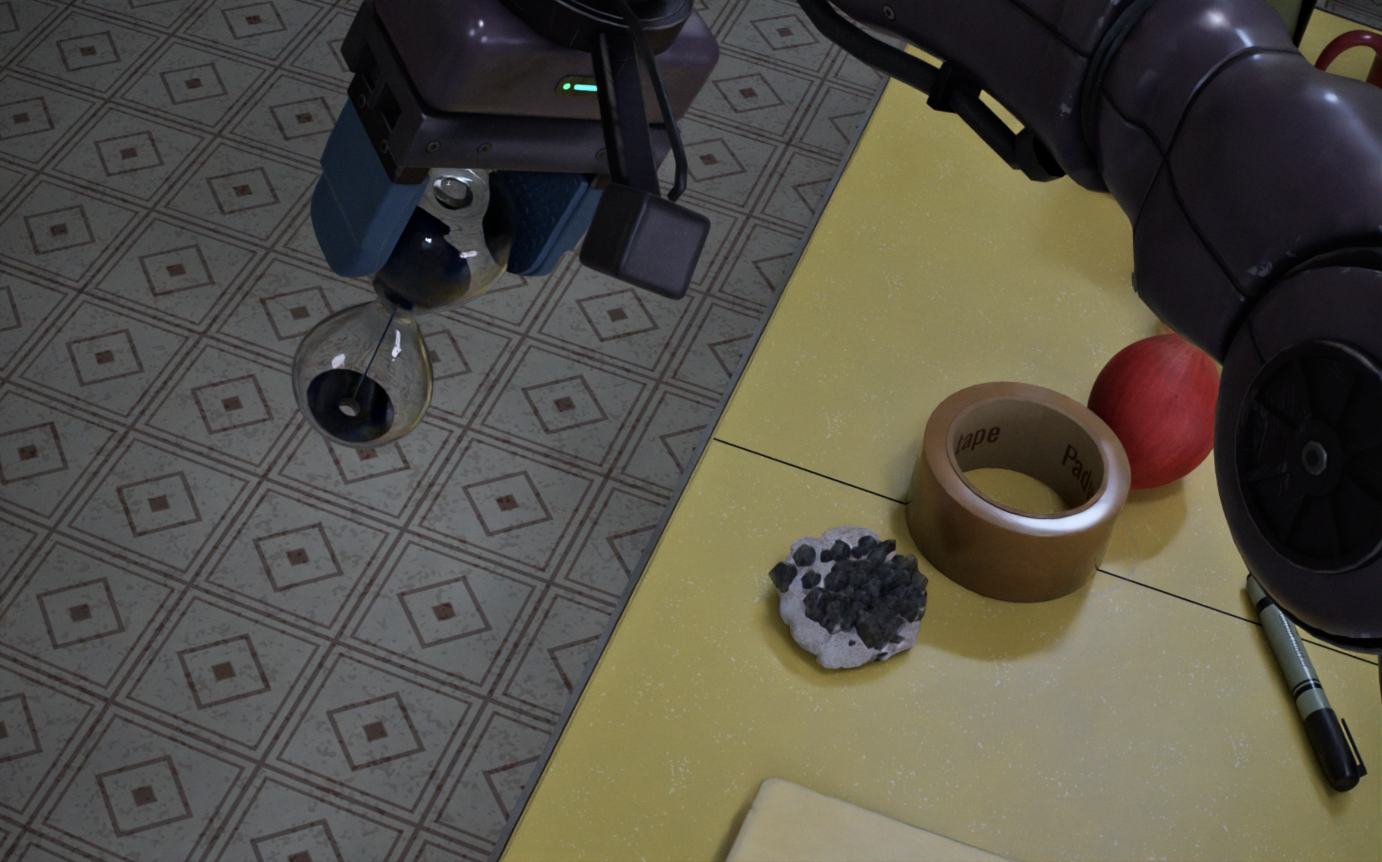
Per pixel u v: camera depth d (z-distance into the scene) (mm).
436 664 1895
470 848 1760
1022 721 959
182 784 1762
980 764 938
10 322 2129
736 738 931
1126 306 1183
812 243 1183
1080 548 992
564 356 2205
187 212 2289
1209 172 384
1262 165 374
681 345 2242
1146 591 1028
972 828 912
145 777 1761
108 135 2367
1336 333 351
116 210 2276
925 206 1222
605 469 2098
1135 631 1008
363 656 1890
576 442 2119
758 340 1141
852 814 880
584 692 938
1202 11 401
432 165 609
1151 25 403
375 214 626
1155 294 399
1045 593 1009
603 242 555
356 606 1930
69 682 1819
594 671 947
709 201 2422
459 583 1967
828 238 1188
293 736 1815
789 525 1027
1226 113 386
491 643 1922
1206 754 959
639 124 574
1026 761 943
